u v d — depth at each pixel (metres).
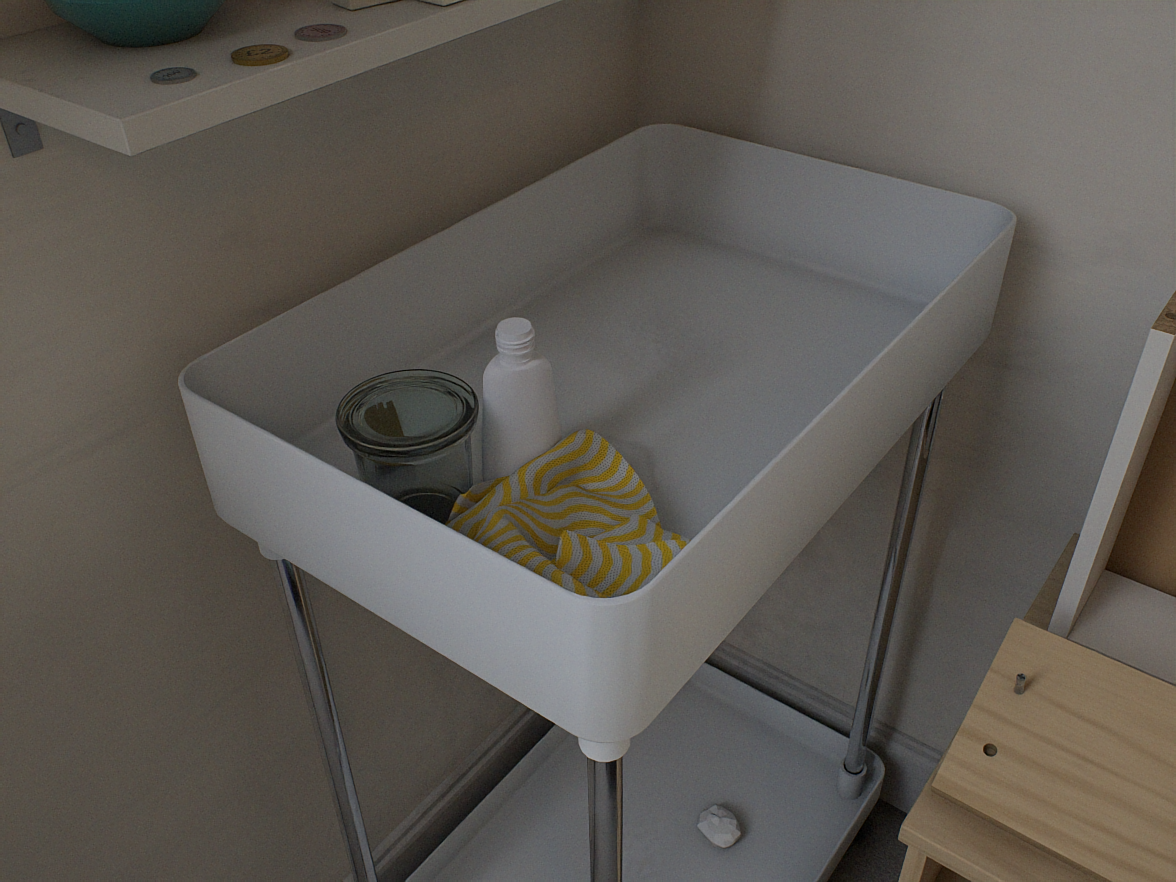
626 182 1.029
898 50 0.904
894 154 0.951
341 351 0.801
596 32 0.998
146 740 0.856
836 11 0.919
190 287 0.738
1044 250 0.912
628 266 1.017
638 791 1.309
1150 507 0.895
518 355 0.664
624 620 0.526
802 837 1.255
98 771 0.827
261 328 0.732
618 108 1.069
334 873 1.145
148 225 0.696
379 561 0.623
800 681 1.375
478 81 0.895
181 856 0.938
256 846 1.019
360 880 1.018
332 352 0.794
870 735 1.328
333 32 0.577
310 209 0.799
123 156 0.665
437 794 1.250
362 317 0.806
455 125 0.891
